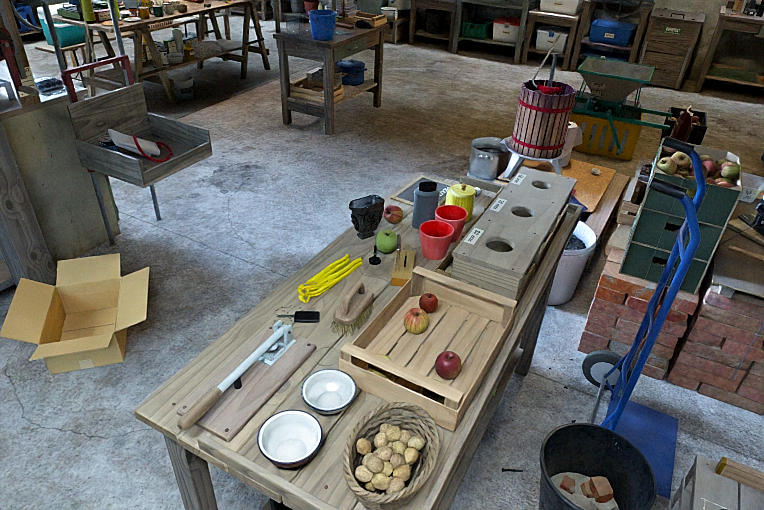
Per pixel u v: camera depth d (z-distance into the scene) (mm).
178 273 2952
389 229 1885
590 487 1894
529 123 3211
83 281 2578
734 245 2333
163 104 5081
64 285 2556
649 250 2224
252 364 1311
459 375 1326
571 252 2636
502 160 3503
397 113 5132
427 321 1425
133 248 3130
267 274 2977
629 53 6639
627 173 4236
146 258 3055
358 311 1437
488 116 5164
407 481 1084
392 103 5359
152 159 2789
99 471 1965
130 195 3638
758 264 2219
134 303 2426
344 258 1693
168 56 5301
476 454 2087
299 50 4375
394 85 5836
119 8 4811
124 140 2747
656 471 2049
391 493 1014
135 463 1997
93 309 2669
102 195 3059
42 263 2589
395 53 6929
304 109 4636
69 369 2337
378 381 1232
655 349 2377
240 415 1186
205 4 5056
